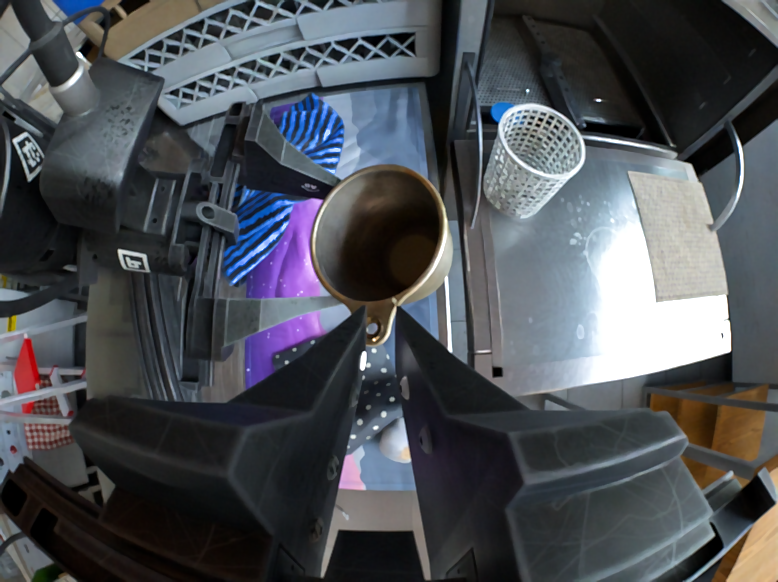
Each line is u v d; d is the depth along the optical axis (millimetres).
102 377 371
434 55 355
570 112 486
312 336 346
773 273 589
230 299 121
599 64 544
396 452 272
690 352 354
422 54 351
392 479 307
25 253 62
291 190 181
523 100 536
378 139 386
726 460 229
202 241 129
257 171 161
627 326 379
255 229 337
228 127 153
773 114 442
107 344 380
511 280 411
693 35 247
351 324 84
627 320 380
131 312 349
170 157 431
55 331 1071
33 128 74
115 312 388
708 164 1018
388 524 297
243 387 344
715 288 362
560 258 409
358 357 82
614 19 460
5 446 541
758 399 525
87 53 237
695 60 278
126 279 396
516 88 544
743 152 657
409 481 305
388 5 269
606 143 449
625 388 1048
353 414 82
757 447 480
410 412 73
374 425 278
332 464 58
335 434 63
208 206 124
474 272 419
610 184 421
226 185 147
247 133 130
